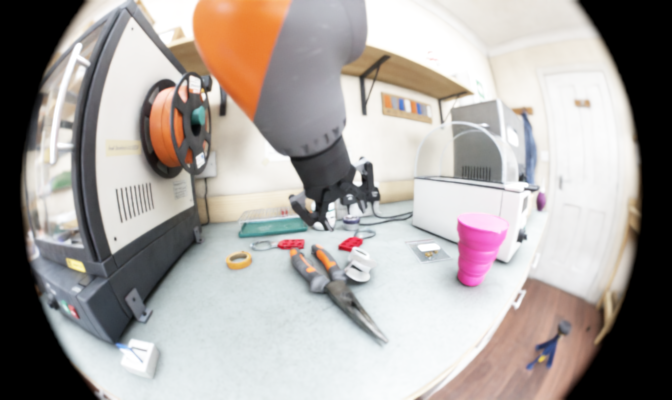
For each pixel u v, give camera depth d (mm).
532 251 197
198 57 344
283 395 76
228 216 552
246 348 121
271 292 221
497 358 400
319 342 140
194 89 227
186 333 115
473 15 650
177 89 168
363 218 560
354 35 117
